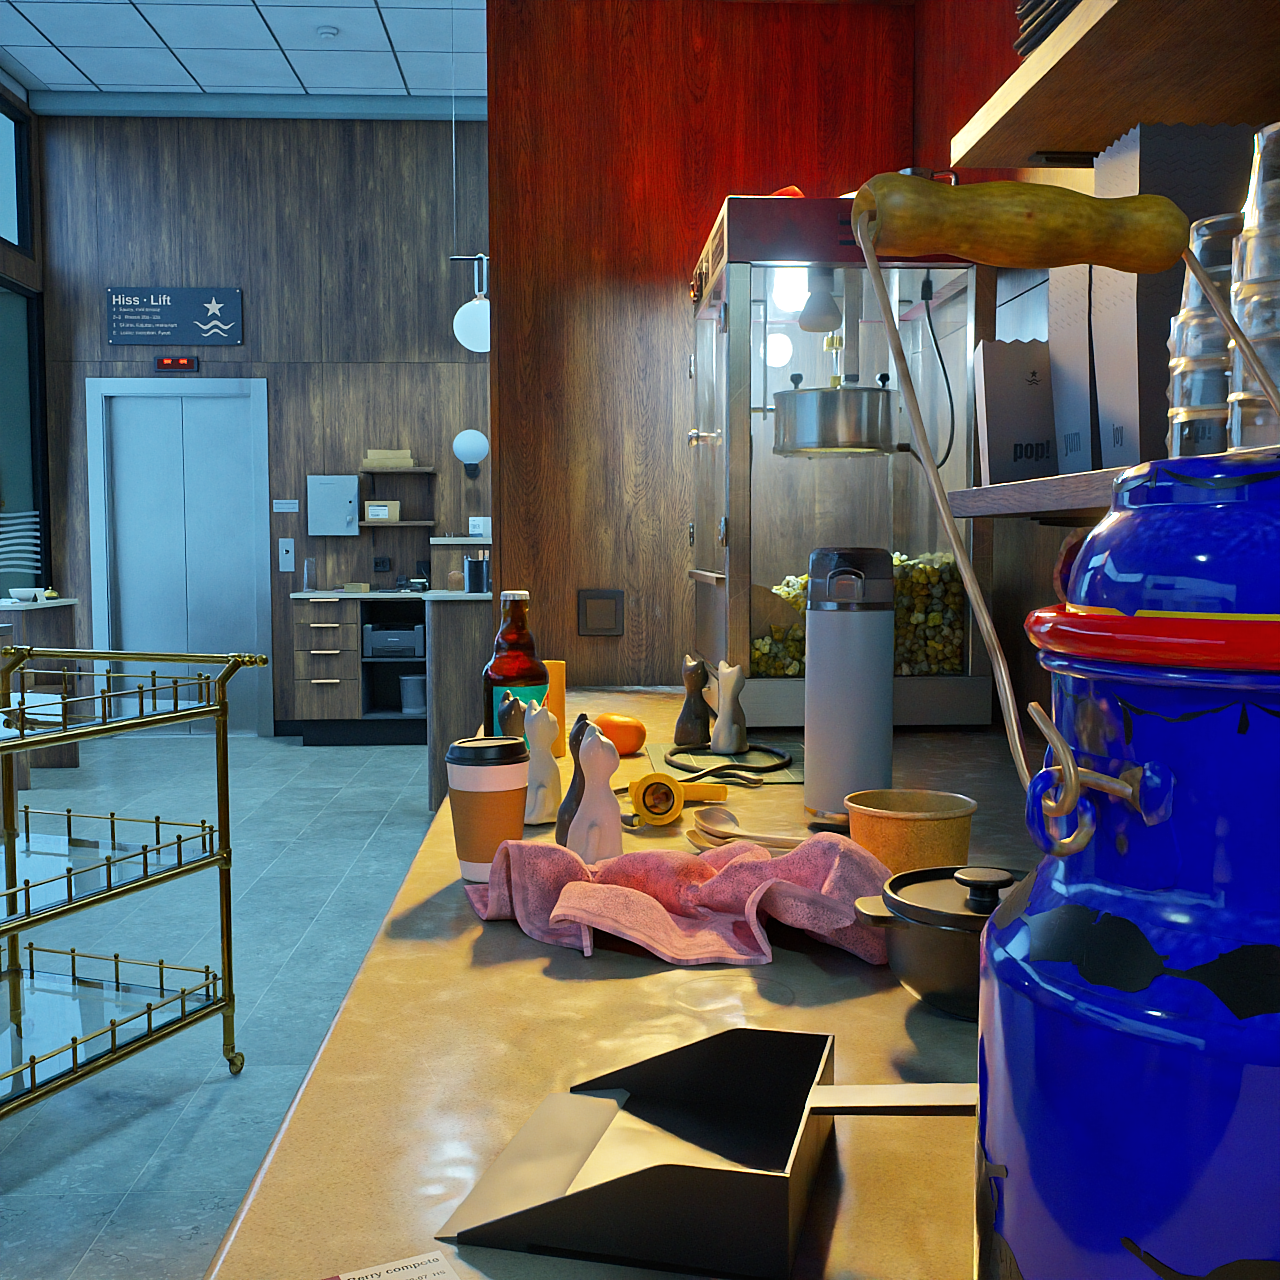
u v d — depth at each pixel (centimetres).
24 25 705.8
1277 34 90.7
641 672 253.8
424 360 842.0
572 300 248.7
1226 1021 26.2
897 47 248.8
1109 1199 27.7
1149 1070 26.9
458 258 567.0
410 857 521.5
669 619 253.4
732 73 247.6
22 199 809.5
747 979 82.6
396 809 616.1
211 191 829.1
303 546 845.6
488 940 90.9
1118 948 28.3
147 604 852.7
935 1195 55.2
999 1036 30.8
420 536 848.8
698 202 248.8
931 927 73.3
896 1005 77.9
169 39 726.0
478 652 575.2
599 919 86.4
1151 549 28.8
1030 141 114.8
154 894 467.6
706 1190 48.9
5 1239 235.2
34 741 250.1
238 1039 330.0
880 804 107.7
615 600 250.5
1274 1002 26.1
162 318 830.5
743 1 246.2
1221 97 103.6
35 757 732.6
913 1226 52.7
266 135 828.6
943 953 73.0
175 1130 278.8
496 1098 65.0
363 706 810.1
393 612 849.0
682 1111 62.5
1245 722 27.0
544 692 159.8
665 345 250.1
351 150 831.7
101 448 834.3
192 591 853.6
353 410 841.8
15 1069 248.9
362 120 830.9
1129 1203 27.4
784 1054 62.5
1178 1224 26.7
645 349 250.0
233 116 824.5
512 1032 73.8
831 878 87.1
